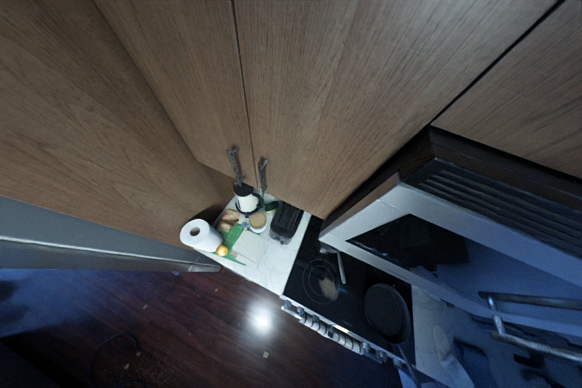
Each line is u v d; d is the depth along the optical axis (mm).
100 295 1288
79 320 1192
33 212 280
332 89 192
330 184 345
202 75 256
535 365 634
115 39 268
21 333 1114
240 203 833
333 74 179
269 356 1240
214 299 1387
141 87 329
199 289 1410
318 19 149
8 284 1242
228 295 1418
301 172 354
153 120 376
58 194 281
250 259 798
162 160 441
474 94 145
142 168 399
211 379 1129
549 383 673
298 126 257
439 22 122
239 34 187
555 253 175
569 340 334
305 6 146
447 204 186
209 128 368
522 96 134
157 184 457
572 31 104
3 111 205
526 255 195
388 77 161
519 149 163
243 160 420
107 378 1062
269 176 430
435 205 193
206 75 253
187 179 561
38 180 254
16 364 952
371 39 145
